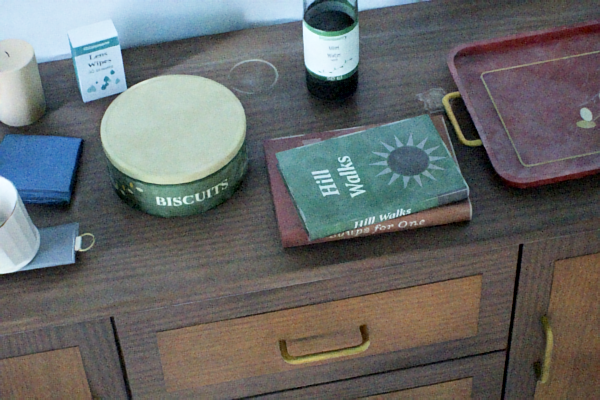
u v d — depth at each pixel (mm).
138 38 2016
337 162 1776
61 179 1826
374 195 1738
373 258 1737
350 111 1902
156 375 1832
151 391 1855
